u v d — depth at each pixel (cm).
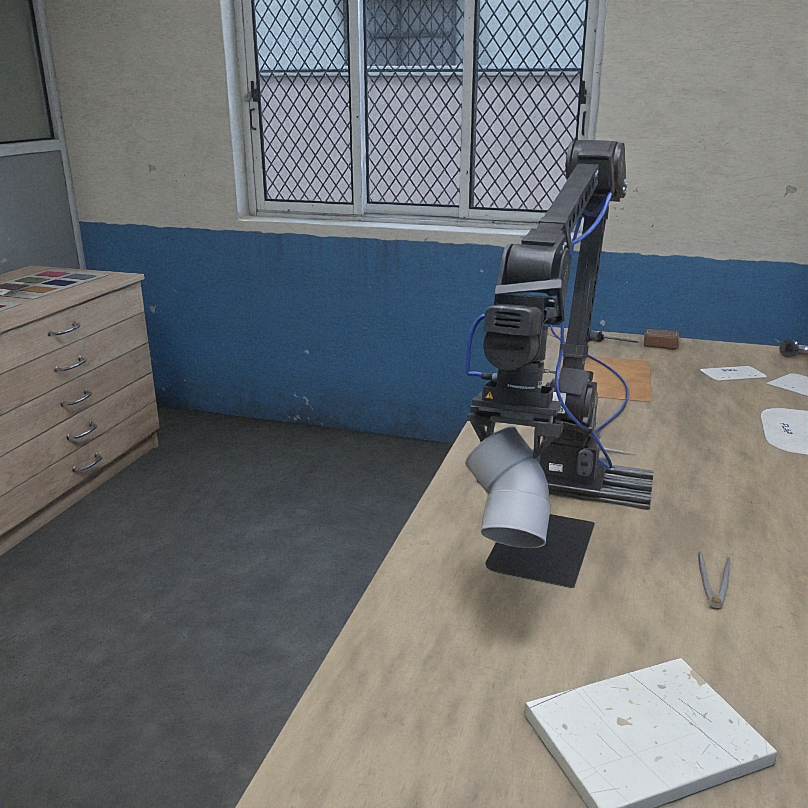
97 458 309.2
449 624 107.6
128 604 245.3
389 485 317.7
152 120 339.8
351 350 352.0
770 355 213.6
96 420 306.0
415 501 305.6
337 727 90.5
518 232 314.8
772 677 98.1
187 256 359.3
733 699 94.6
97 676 215.6
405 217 334.3
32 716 202.0
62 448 289.4
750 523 132.3
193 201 348.2
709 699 91.8
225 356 373.1
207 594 250.1
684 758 83.8
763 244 286.2
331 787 82.8
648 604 111.8
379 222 337.3
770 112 270.4
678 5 266.9
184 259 360.4
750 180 279.9
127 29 328.1
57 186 354.5
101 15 329.3
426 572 119.1
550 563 121.0
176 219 354.0
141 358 329.2
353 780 83.6
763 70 266.5
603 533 129.3
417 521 132.9
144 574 260.3
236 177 339.4
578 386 132.8
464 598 113.1
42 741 194.4
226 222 347.2
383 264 332.6
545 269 93.8
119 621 237.6
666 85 276.8
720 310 299.0
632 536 128.5
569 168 125.4
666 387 191.2
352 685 96.8
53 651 225.1
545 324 99.1
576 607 111.1
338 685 96.8
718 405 180.6
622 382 193.9
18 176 332.3
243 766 187.3
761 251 287.3
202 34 319.4
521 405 97.2
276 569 263.0
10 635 231.6
